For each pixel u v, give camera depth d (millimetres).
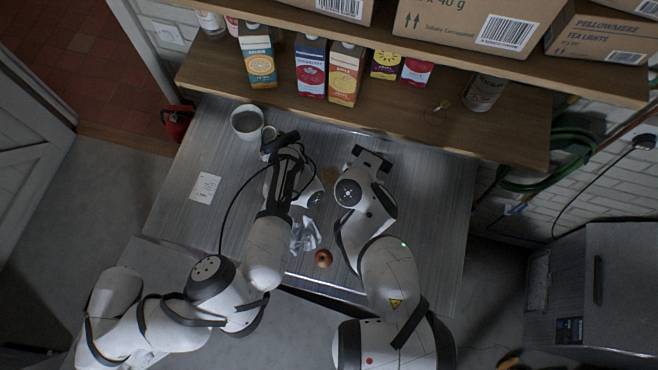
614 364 1792
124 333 904
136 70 2725
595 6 642
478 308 2209
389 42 732
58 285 2206
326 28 741
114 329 914
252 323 931
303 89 1052
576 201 1664
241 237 1409
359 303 2055
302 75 997
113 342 917
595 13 637
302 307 1346
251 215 1439
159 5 1221
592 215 1736
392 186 1490
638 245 1566
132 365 1233
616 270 1580
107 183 2426
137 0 1227
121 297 985
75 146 2510
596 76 715
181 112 1617
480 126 1063
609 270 1596
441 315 1332
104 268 2244
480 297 2230
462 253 1405
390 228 1432
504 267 2293
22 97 2077
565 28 664
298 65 964
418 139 1046
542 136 1056
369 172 1107
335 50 896
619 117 1147
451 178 1507
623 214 1658
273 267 924
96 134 2543
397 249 791
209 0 759
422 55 734
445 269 1384
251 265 922
